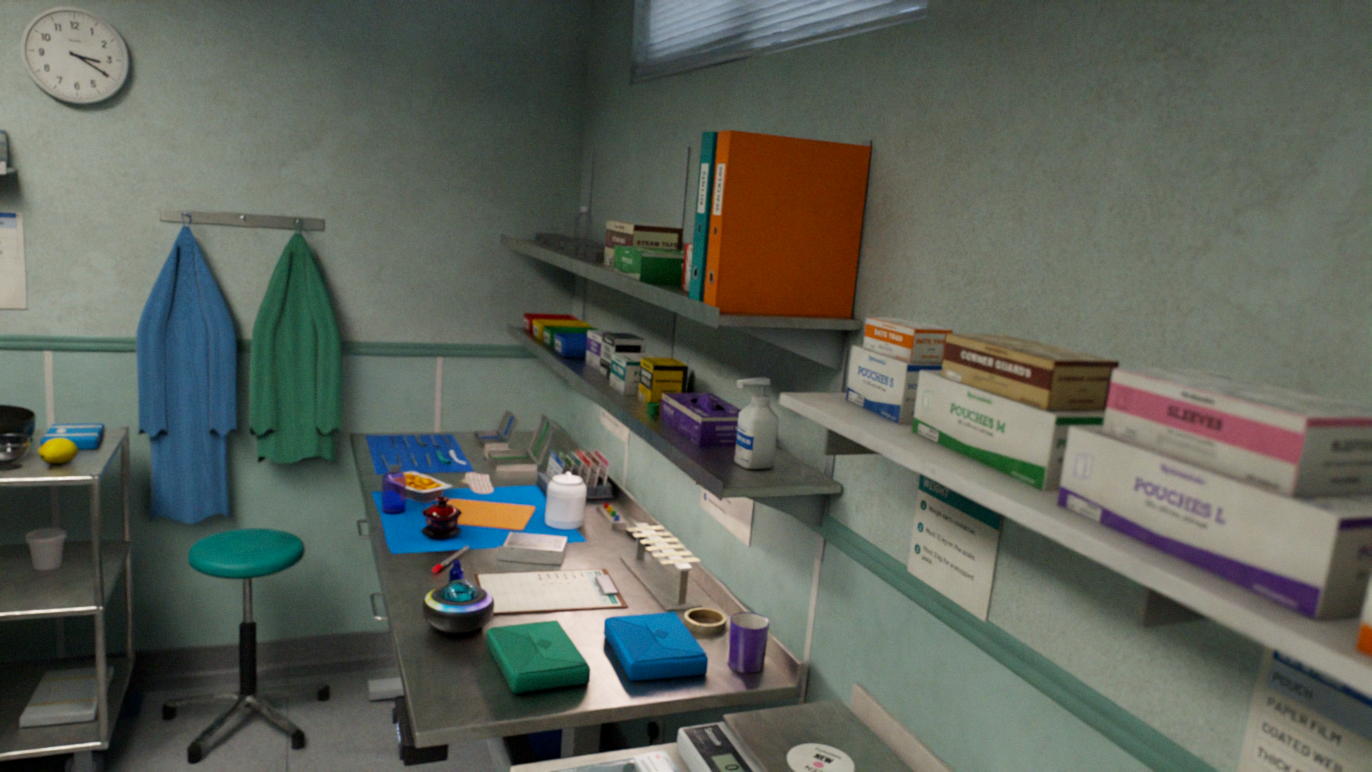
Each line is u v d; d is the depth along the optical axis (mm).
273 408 3298
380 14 3242
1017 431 1162
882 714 1733
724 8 2479
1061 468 1124
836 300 1832
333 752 3078
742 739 1603
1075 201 1334
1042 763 1387
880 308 1774
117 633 3342
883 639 1759
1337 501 832
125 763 2933
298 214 3277
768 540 2183
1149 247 1219
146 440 3250
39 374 3095
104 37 2945
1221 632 1122
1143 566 906
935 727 1617
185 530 3354
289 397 3320
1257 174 1083
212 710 3253
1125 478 982
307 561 3531
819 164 1760
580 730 1985
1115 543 956
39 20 2877
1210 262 1138
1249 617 806
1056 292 1366
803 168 1750
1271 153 1068
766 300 1778
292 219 3268
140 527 3299
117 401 3193
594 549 2526
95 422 3182
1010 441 1174
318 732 3179
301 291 3269
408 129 3350
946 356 1296
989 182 1499
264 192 3225
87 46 2934
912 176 1684
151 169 3091
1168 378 980
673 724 2716
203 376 3202
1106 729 1270
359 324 3425
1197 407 922
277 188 3237
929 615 1633
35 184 2985
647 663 1858
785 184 1743
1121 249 1260
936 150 1622
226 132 3147
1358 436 848
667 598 2239
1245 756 1087
